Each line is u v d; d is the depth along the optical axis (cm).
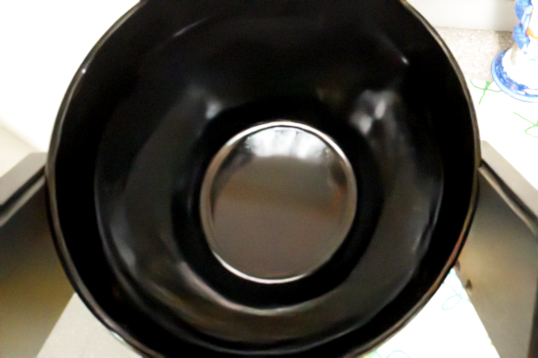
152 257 11.1
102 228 8.8
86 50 70.8
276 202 18.9
